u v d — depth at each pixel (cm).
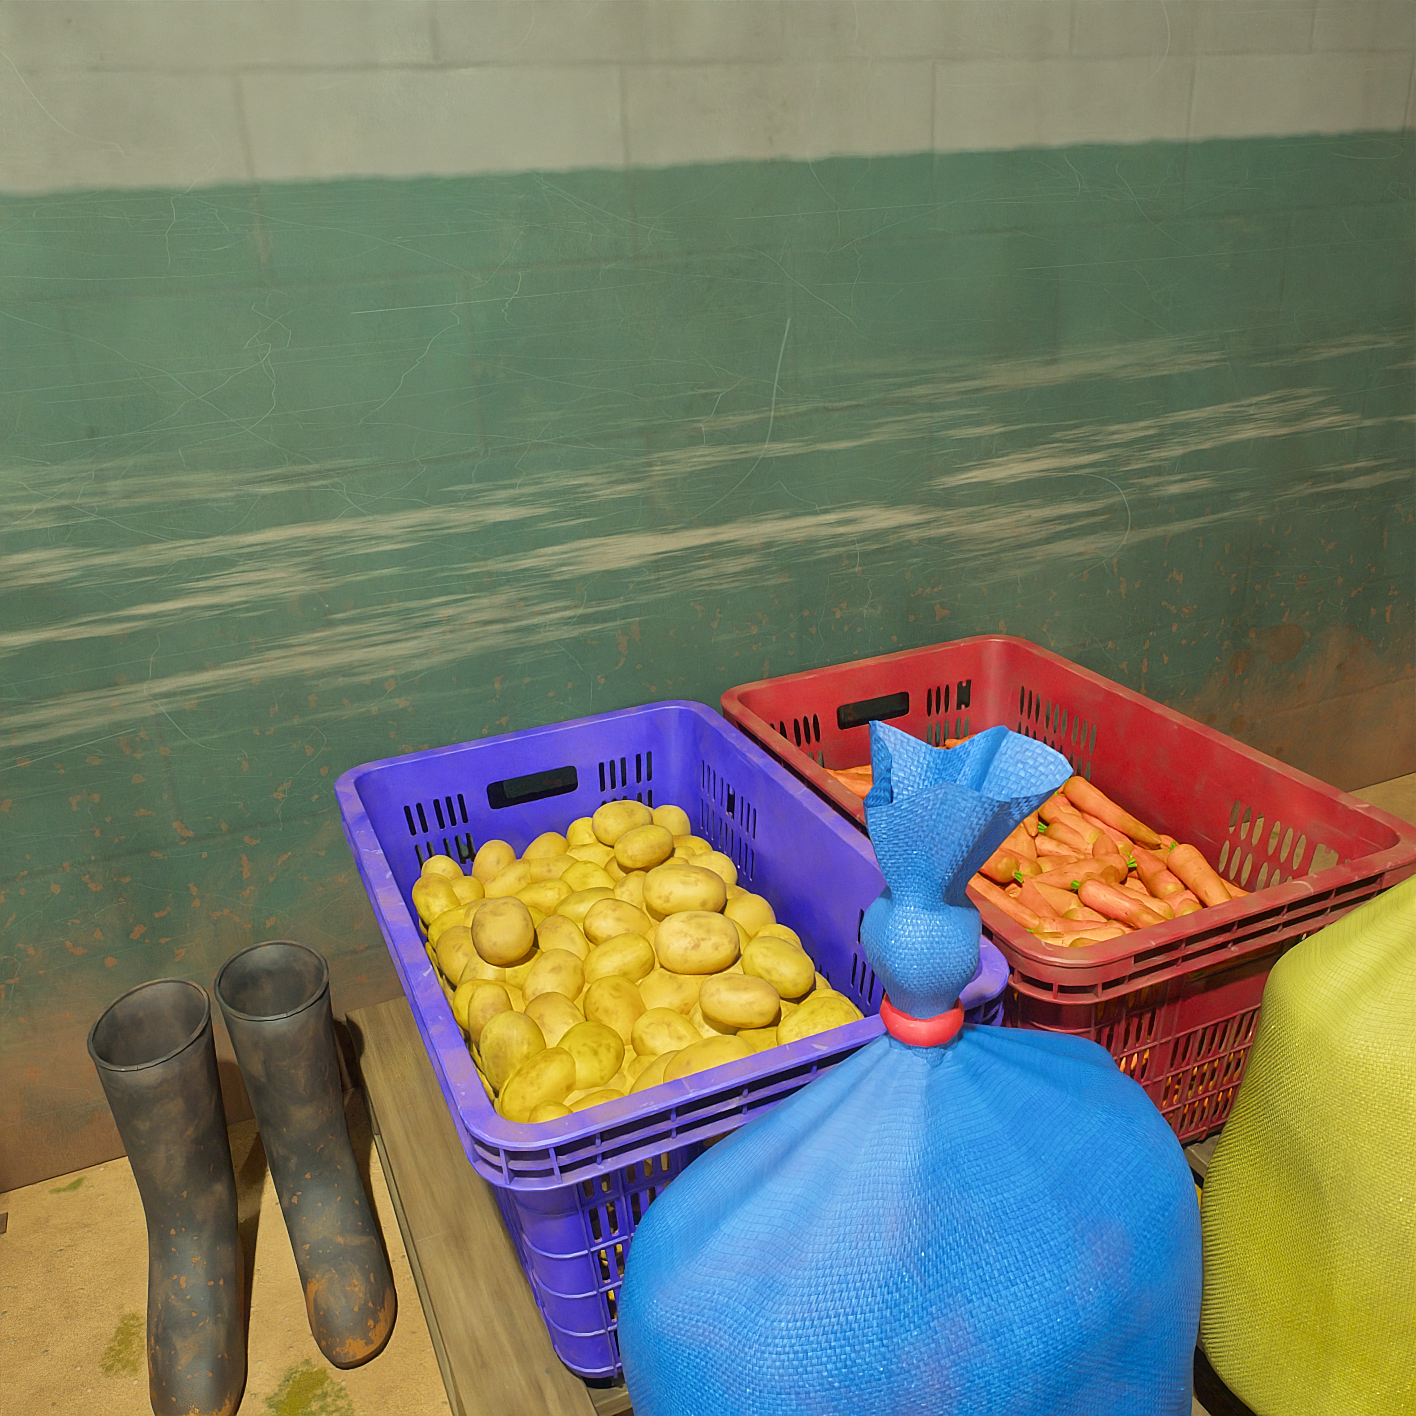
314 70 127.7
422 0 129.6
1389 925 90.1
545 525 153.4
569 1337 105.7
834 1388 64.9
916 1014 70.1
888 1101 70.2
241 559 140.5
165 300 129.1
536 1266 102.6
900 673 175.1
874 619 177.4
